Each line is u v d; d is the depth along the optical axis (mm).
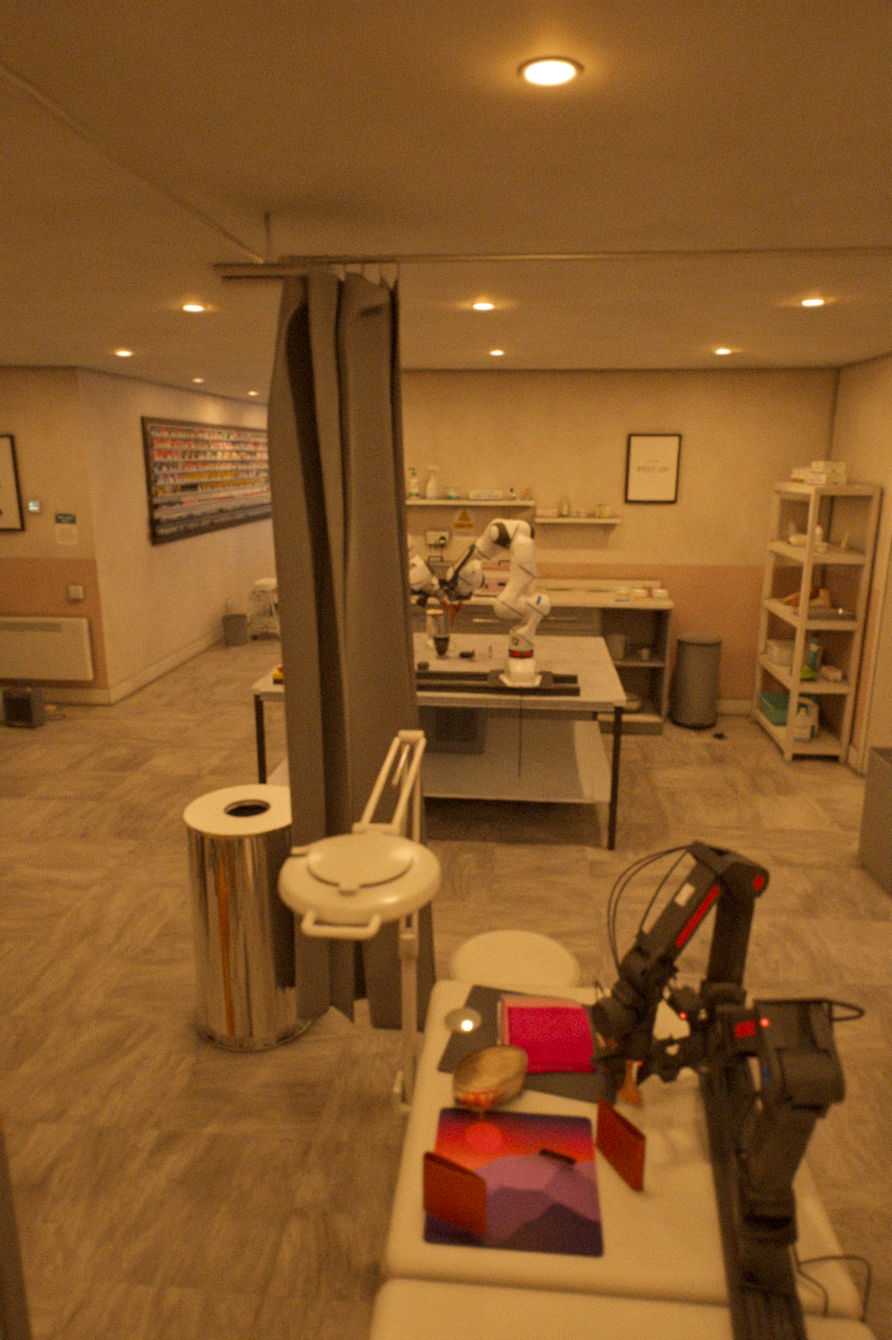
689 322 3564
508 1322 1145
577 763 4328
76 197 1890
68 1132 2260
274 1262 1901
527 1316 1153
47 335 4099
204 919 2491
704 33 1145
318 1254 1919
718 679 5635
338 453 2007
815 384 5371
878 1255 1930
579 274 2636
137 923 3257
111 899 3432
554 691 3728
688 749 5229
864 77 1277
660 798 4475
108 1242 1949
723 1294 1201
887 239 2213
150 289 2928
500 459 5641
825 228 2107
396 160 1633
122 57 1225
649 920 3297
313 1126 2280
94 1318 1781
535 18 1106
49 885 3542
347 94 1339
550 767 4270
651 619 5784
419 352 4630
